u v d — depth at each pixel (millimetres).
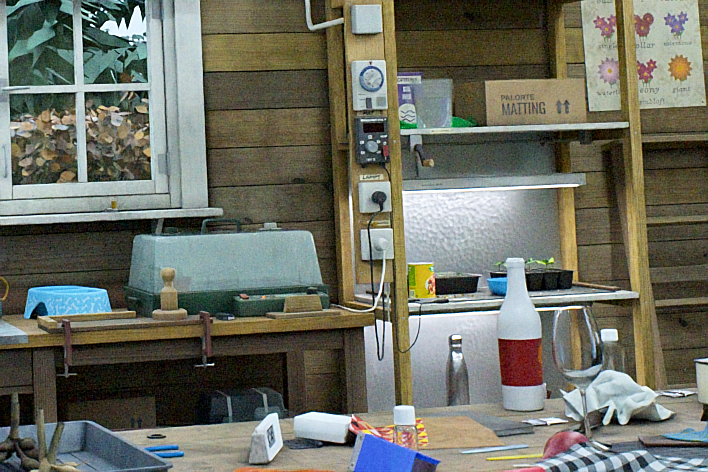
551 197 5085
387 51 4507
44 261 4718
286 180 4905
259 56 4915
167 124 4831
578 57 5159
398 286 4462
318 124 4942
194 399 4790
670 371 5150
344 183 4888
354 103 4456
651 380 4616
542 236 5068
